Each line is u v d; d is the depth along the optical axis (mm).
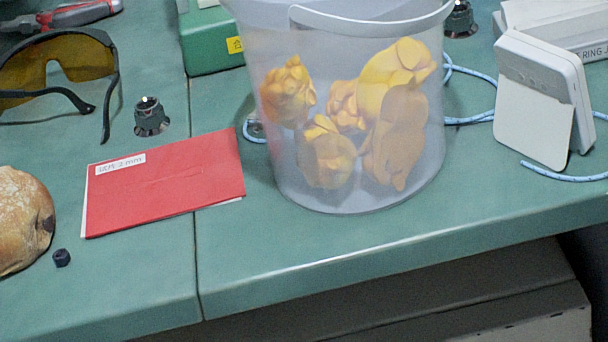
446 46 1072
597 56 990
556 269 1016
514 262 1035
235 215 910
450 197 872
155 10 1276
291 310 1042
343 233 862
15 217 890
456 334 972
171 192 949
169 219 924
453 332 975
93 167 1008
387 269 849
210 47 1104
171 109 1077
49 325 840
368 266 845
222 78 1109
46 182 1011
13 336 838
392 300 1025
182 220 919
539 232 850
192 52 1104
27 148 1070
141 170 988
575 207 843
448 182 889
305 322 1024
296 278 842
